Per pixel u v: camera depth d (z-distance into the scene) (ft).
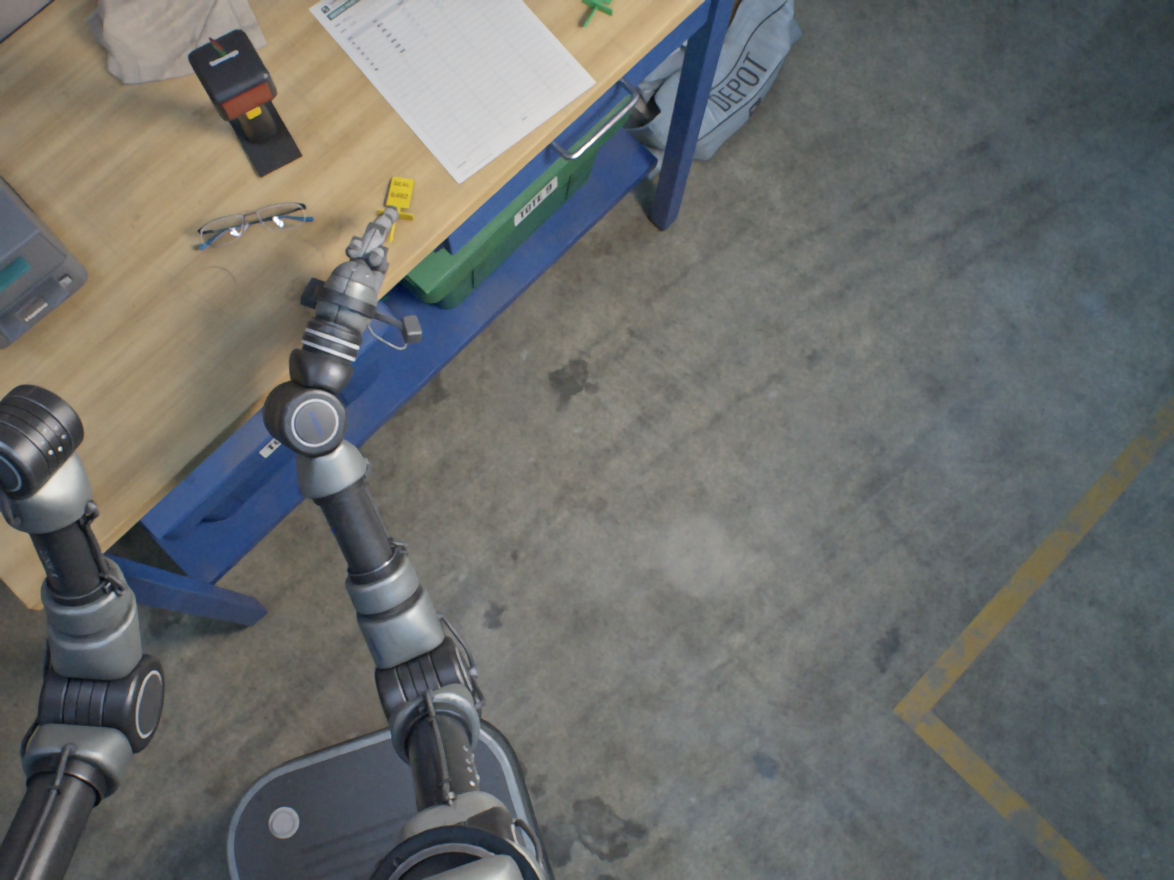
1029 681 6.852
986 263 7.452
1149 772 6.744
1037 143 7.651
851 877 6.586
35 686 6.757
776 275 7.411
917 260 7.449
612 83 4.453
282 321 4.134
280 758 6.686
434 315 6.660
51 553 3.307
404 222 4.227
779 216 7.504
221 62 3.672
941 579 6.982
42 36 4.376
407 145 4.297
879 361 7.290
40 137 4.282
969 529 7.054
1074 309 7.389
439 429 7.146
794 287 7.394
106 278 4.160
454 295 6.399
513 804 5.842
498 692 6.790
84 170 4.255
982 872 6.603
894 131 7.655
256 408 4.121
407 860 2.645
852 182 7.566
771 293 7.382
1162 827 6.675
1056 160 7.625
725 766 6.714
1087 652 6.896
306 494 3.828
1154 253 7.486
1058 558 7.020
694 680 6.823
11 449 2.944
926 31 7.828
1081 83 7.757
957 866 6.609
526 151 4.301
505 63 4.379
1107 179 7.599
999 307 7.385
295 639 6.842
